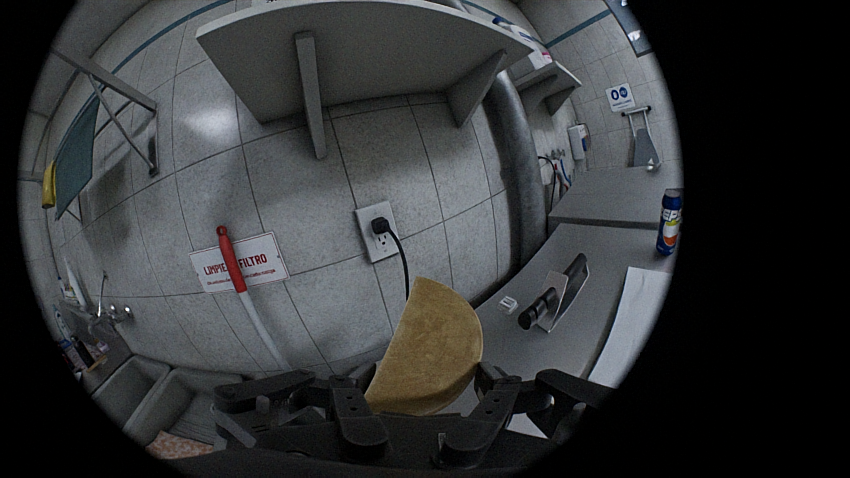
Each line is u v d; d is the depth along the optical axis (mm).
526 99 458
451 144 430
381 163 396
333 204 377
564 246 238
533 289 207
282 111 333
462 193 432
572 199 375
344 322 372
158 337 261
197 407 163
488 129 460
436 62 273
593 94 474
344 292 375
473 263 437
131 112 275
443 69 303
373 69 272
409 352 89
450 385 58
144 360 197
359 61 241
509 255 469
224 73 168
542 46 701
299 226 364
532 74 336
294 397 53
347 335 372
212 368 295
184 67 314
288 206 362
